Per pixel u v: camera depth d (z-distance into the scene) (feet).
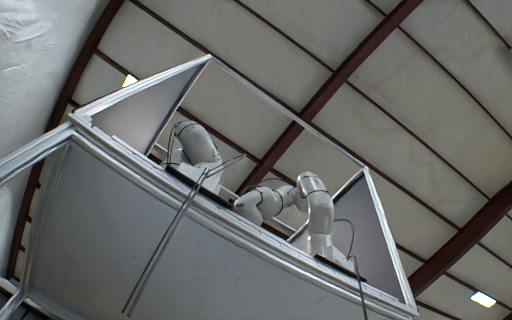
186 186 2.205
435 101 25.070
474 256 32.914
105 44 20.050
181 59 21.511
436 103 25.160
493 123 26.267
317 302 2.653
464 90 24.770
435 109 25.432
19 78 14.078
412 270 32.167
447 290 34.340
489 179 29.167
